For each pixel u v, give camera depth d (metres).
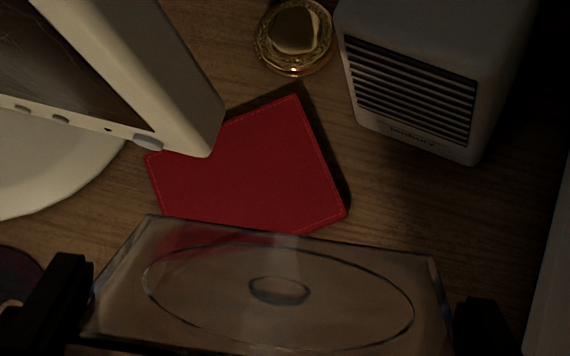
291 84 0.477
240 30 0.492
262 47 0.474
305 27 0.471
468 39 0.323
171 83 0.311
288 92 0.476
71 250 0.472
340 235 0.448
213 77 0.486
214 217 0.456
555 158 0.440
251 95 0.479
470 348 0.156
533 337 0.358
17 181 0.471
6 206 0.475
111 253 0.467
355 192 0.453
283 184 0.454
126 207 0.473
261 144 0.462
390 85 0.373
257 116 0.467
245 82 0.482
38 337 0.137
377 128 0.448
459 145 0.414
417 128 0.414
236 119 0.469
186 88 0.327
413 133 0.428
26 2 0.240
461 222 0.439
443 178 0.447
